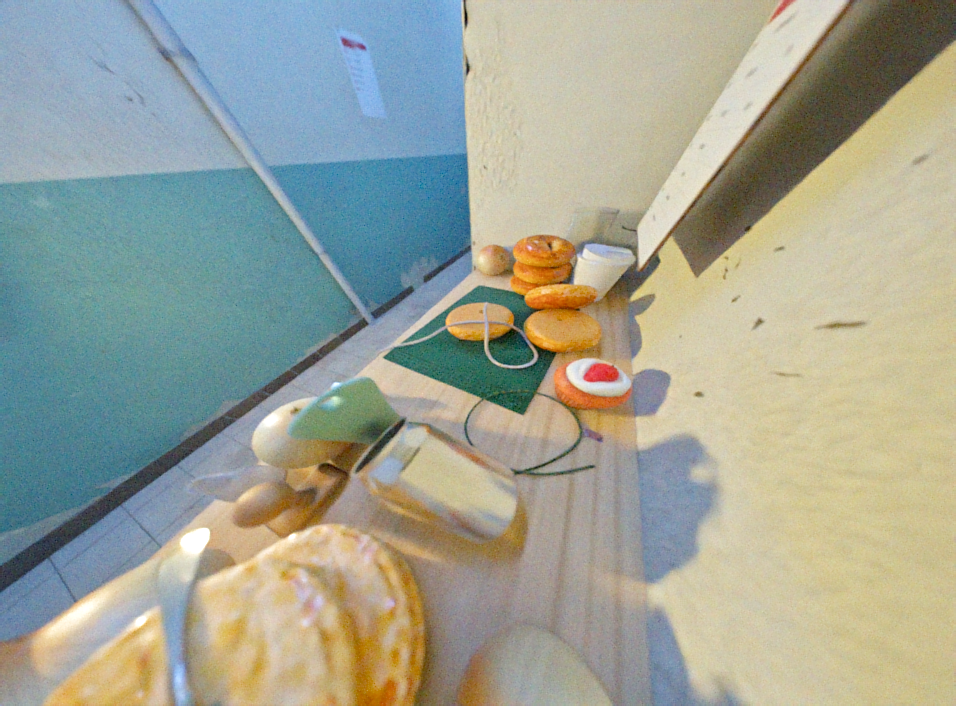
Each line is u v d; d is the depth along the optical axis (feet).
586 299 0.983
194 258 2.664
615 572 0.493
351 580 0.358
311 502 0.587
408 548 0.543
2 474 2.091
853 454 0.276
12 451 2.094
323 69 3.083
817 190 0.459
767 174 0.620
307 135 3.193
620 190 1.143
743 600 0.320
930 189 0.303
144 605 0.369
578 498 0.601
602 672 0.401
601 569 0.498
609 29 0.785
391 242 5.389
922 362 0.255
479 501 0.441
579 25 0.798
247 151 2.620
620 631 0.433
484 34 0.887
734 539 0.360
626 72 0.845
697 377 0.572
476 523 0.433
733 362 0.489
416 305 6.348
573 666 0.330
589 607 0.458
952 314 0.248
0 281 1.788
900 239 0.312
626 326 1.153
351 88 3.465
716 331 0.572
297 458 0.566
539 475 0.649
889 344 0.284
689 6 0.705
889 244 0.321
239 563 0.540
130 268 2.299
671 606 0.412
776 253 0.493
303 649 0.244
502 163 1.223
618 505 0.584
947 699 0.180
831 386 0.321
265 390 3.979
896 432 0.253
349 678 0.233
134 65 1.944
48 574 2.400
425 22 4.133
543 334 0.949
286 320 3.873
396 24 3.704
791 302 0.421
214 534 0.586
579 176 1.154
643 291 1.167
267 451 0.552
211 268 2.822
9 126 1.629
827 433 0.306
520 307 1.337
